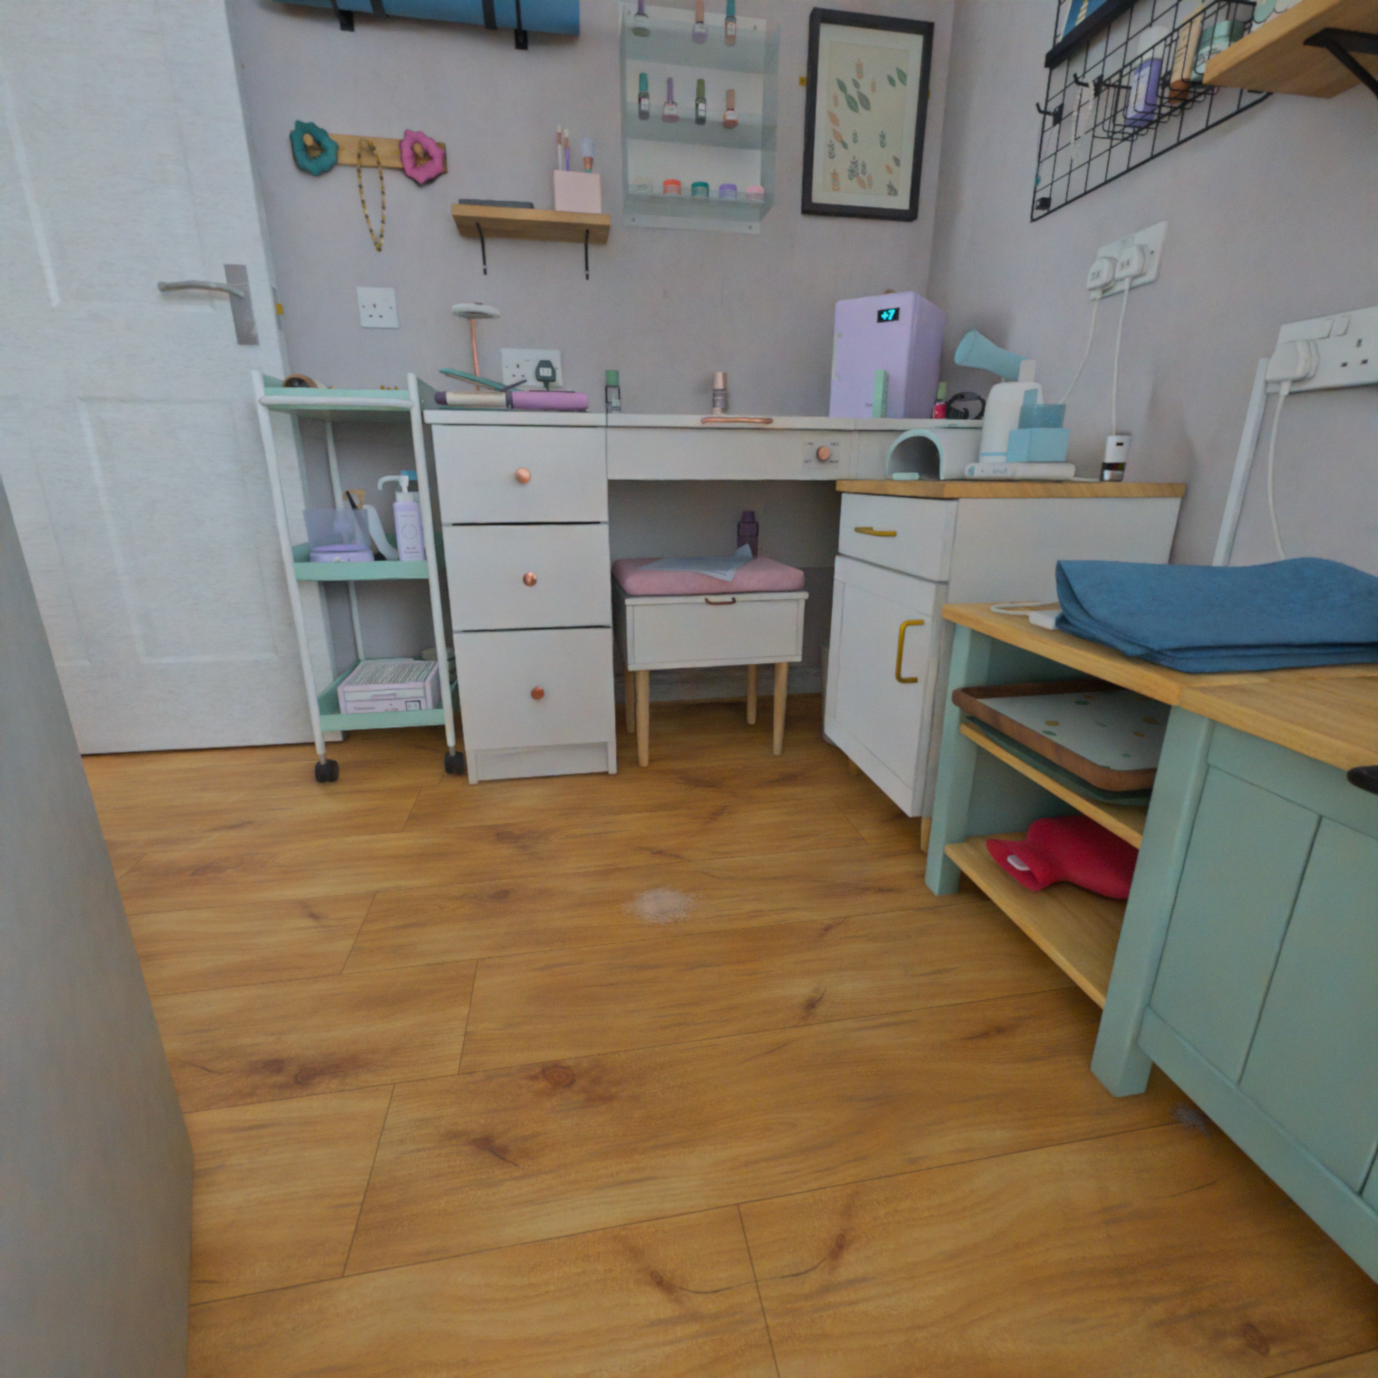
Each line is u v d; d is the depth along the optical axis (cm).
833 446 141.0
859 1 159.9
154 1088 58.0
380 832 129.5
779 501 185.0
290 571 134.9
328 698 153.0
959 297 167.4
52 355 139.2
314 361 161.6
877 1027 84.3
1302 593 78.0
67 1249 35.0
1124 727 85.8
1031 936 87.9
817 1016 86.0
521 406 133.6
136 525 150.6
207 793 145.0
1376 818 49.5
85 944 47.3
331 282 157.6
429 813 136.8
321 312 159.0
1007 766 107.1
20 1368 28.4
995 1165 67.6
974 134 158.3
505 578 135.5
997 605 96.9
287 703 166.7
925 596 107.9
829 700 150.5
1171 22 107.6
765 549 188.2
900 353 148.0
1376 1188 51.1
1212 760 62.1
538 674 142.3
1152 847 68.1
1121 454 108.7
